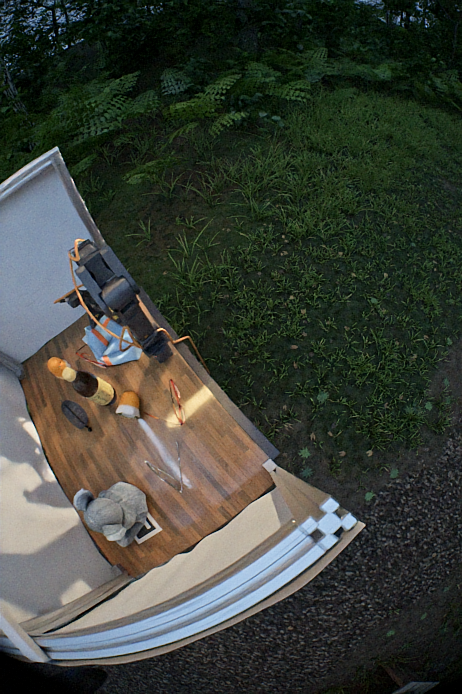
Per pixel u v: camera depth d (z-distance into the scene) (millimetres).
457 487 1097
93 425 668
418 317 1827
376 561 914
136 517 494
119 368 778
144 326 631
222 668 414
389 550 945
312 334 1791
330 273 2076
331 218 2447
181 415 701
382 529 1038
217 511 549
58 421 662
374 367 1635
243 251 2221
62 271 729
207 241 2177
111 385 745
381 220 2443
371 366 1604
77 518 482
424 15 3250
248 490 583
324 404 1521
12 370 718
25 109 3165
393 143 3497
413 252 2201
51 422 657
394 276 2051
